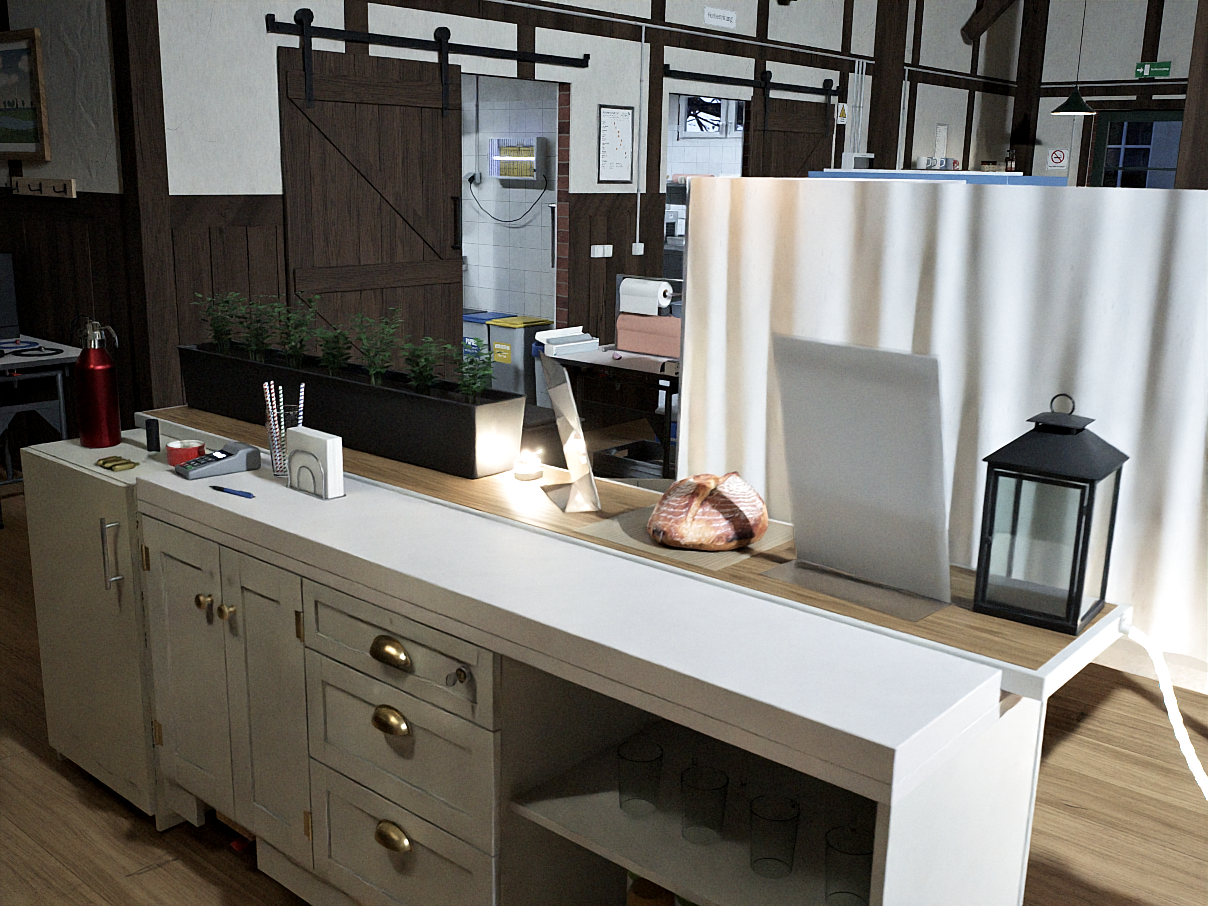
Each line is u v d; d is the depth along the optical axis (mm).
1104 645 1823
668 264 11868
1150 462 1945
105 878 2679
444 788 2057
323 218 5528
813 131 8568
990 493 1814
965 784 1663
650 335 5463
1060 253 1983
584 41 6704
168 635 2623
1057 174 11278
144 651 2735
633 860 1827
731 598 1925
